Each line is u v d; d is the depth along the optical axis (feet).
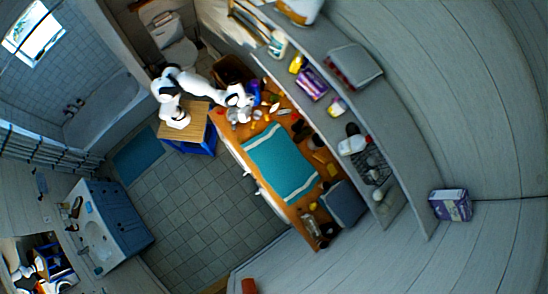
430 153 2.268
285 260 5.146
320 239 4.508
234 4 3.890
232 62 6.354
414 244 2.288
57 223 3.083
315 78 3.040
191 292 6.375
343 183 4.208
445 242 1.751
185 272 6.501
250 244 7.060
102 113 6.499
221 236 6.959
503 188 1.088
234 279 5.915
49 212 2.933
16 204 1.669
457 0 0.649
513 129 0.752
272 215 7.346
